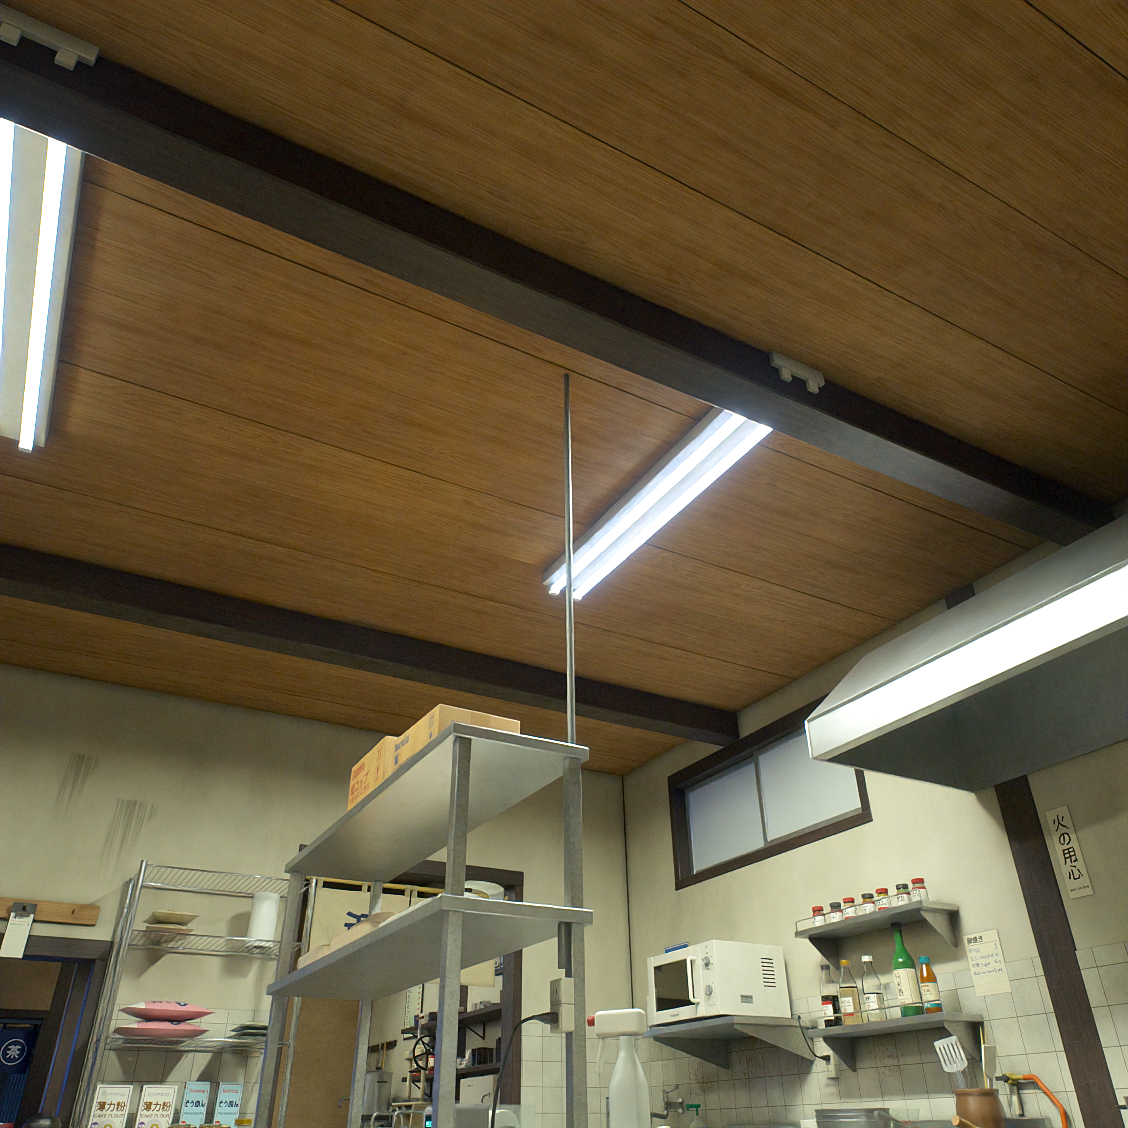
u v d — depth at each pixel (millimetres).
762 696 4191
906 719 2559
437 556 3159
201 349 2323
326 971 2113
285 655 3782
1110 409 2553
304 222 1850
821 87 1759
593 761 4887
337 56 1698
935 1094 2956
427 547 3110
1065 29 1674
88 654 3758
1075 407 2545
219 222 2004
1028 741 2977
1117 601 2086
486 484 2815
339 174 1862
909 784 3364
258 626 3362
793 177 1926
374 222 1853
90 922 3522
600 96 1771
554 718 4382
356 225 1858
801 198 1969
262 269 2110
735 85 1756
